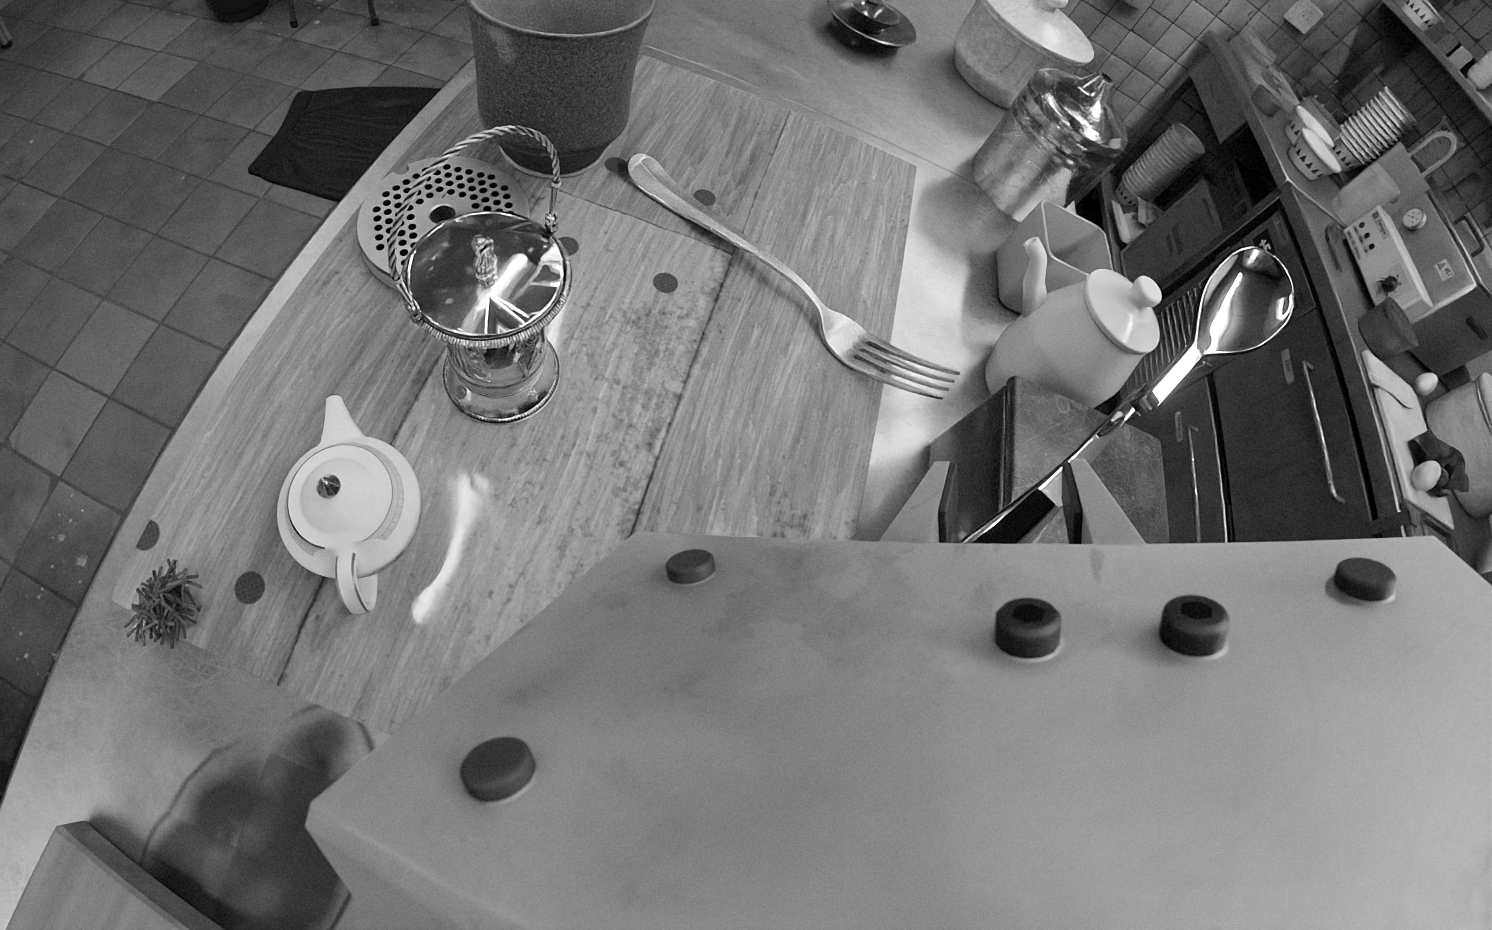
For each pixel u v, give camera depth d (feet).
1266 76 4.413
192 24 4.573
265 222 4.017
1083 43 1.389
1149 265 5.524
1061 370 0.904
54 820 0.428
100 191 3.643
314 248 0.815
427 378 0.788
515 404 0.785
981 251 1.230
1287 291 0.553
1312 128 3.961
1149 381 4.959
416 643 0.656
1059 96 1.095
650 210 1.015
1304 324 3.434
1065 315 0.887
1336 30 4.442
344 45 4.967
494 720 0.166
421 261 0.604
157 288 3.547
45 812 0.427
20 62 3.778
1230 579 0.174
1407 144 4.127
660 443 0.850
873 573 0.223
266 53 4.669
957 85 1.513
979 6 1.391
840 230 1.123
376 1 5.328
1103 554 0.206
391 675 0.632
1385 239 3.237
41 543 2.675
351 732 0.596
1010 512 0.502
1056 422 0.777
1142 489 0.779
